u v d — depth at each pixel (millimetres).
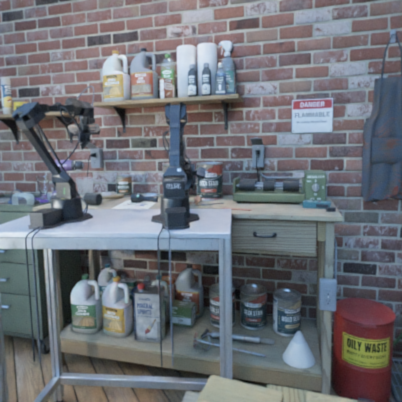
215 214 1585
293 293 2158
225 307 1285
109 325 2117
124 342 2053
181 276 2315
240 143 2337
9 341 2523
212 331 2068
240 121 2325
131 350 2003
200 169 1894
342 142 2173
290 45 2188
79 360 2279
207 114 2372
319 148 2211
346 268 2251
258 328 2164
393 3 2018
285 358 1847
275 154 2286
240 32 2261
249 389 581
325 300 1634
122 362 2250
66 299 2460
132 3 2421
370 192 2135
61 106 1462
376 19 2050
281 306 2075
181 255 2539
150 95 2301
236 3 2244
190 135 2425
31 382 2076
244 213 1720
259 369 1814
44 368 2204
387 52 2058
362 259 2219
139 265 2637
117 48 2488
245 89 2293
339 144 2183
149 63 2438
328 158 2209
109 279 2532
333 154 2194
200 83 2213
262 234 1730
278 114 2253
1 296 2279
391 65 2056
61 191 1526
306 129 2214
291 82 2211
